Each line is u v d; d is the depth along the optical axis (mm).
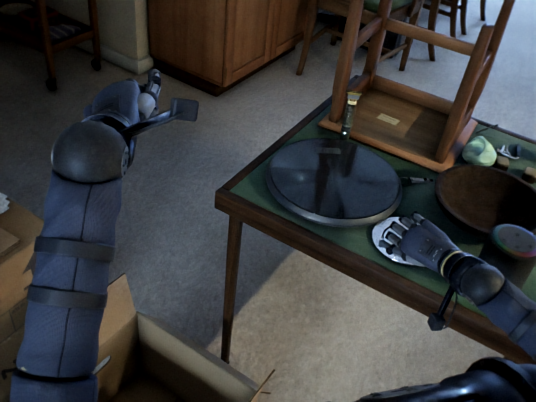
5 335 1474
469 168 1393
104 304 560
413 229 1103
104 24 3073
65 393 517
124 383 1678
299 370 1795
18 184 2340
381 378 1800
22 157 2476
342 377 1790
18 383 522
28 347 527
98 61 3065
